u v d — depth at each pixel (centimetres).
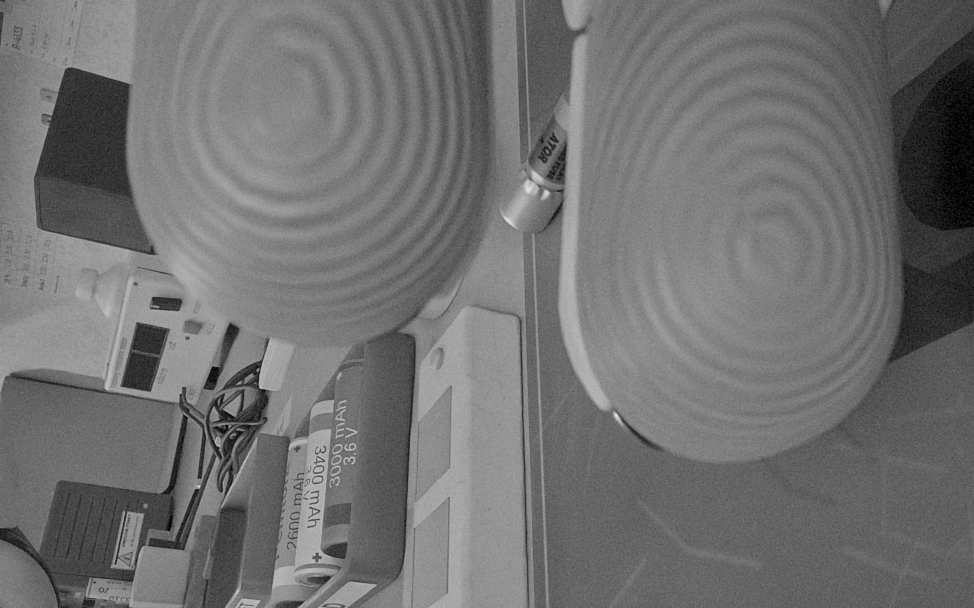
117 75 92.8
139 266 75.7
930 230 10.2
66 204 26.6
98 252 117.1
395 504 29.2
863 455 12.1
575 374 20.3
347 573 28.0
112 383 89.4
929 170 11.0
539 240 23.8
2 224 111.9
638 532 16.6
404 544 29.0
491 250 27.6
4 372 148.1
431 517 22.4
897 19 13.3
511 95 28.9
